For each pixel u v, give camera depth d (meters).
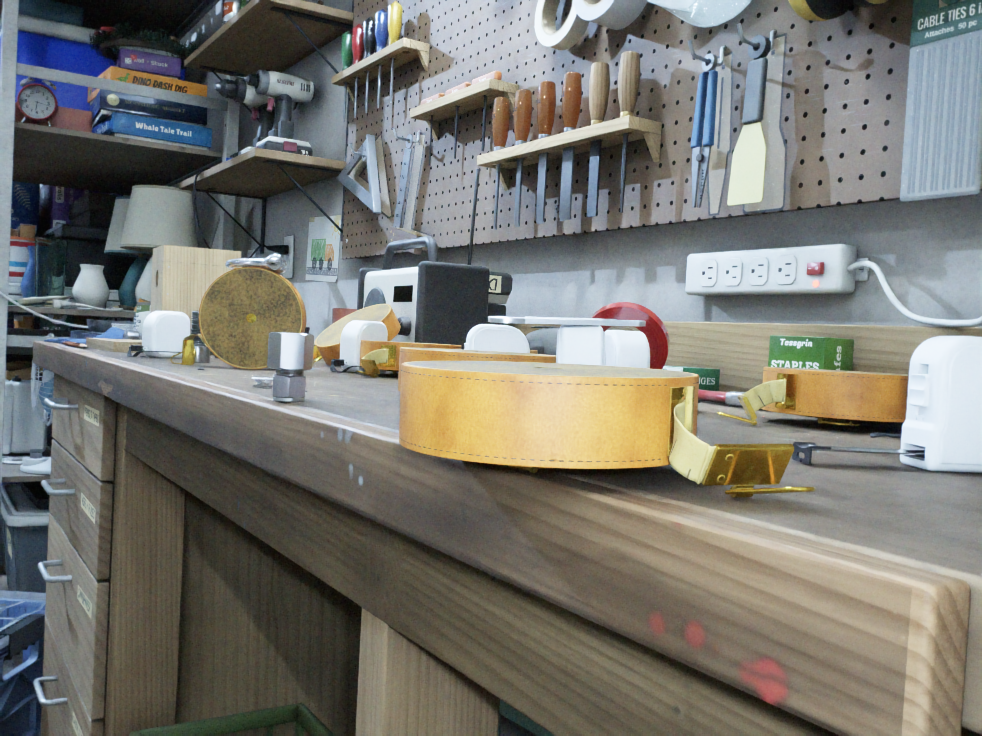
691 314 1.217
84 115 2.691
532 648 0.437
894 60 0.923
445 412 0.337
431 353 0.651
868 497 0.345
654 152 1.207
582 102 1.353
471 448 0.330
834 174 0.979
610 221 1.291
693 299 1.215
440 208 1.709
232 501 0.841
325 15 2.114
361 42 1.951
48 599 1.730
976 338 0.435
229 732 1.342
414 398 0.352
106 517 1.312
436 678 0.591
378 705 0.575
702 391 0.909
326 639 1.490
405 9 1.854
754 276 1.087
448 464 0.410
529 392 0.322
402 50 1.759
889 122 0.925
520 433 0.323
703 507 0.306
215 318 1.084
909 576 0.225
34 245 3.148
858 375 0.634
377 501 0.470
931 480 0.404
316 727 1.331
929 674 0.218
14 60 2.454
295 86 2.304
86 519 1.396
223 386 0.773
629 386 0.327
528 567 0.355
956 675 0.223
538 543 0.350
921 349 0.453
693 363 1.146
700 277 1.161
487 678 0.469
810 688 0.244
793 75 1.028
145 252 3.042
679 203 1.176
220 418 0.710
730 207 1.102
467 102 1.565
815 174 1.000
